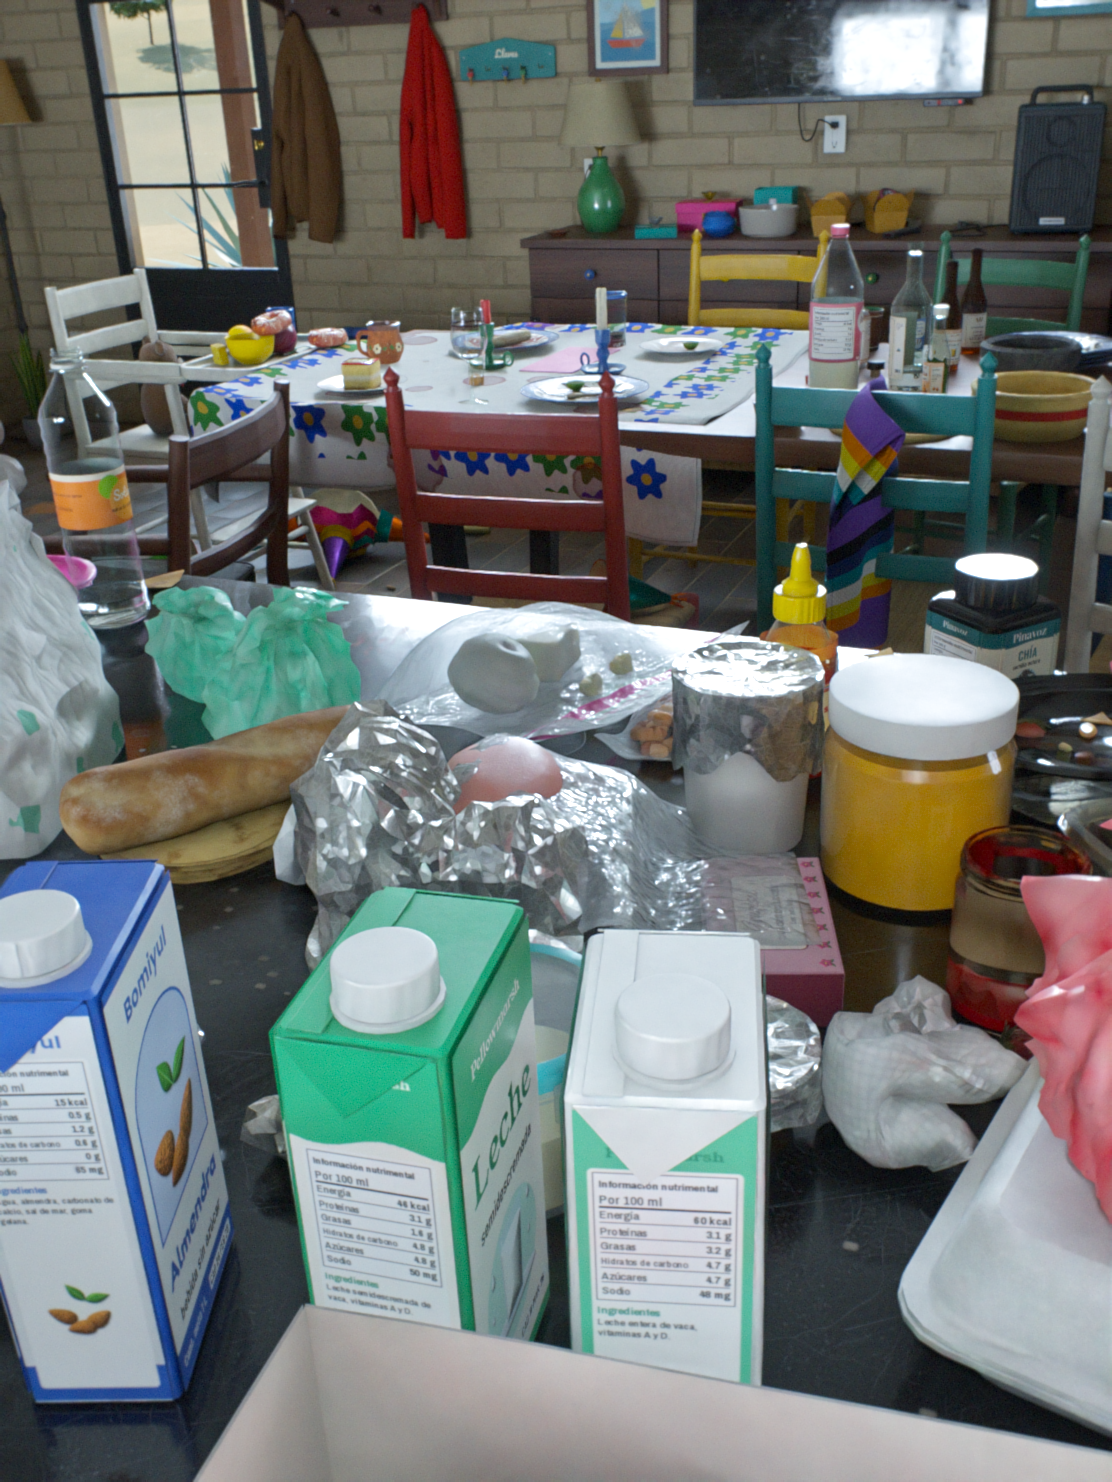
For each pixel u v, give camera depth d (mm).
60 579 1075
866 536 2331
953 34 4492
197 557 2582
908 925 841
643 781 1023
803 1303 589
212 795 933
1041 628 1082
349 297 5794
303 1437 461
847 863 858
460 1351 447
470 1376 451
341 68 5409
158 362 3586
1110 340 3056
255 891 906
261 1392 429
